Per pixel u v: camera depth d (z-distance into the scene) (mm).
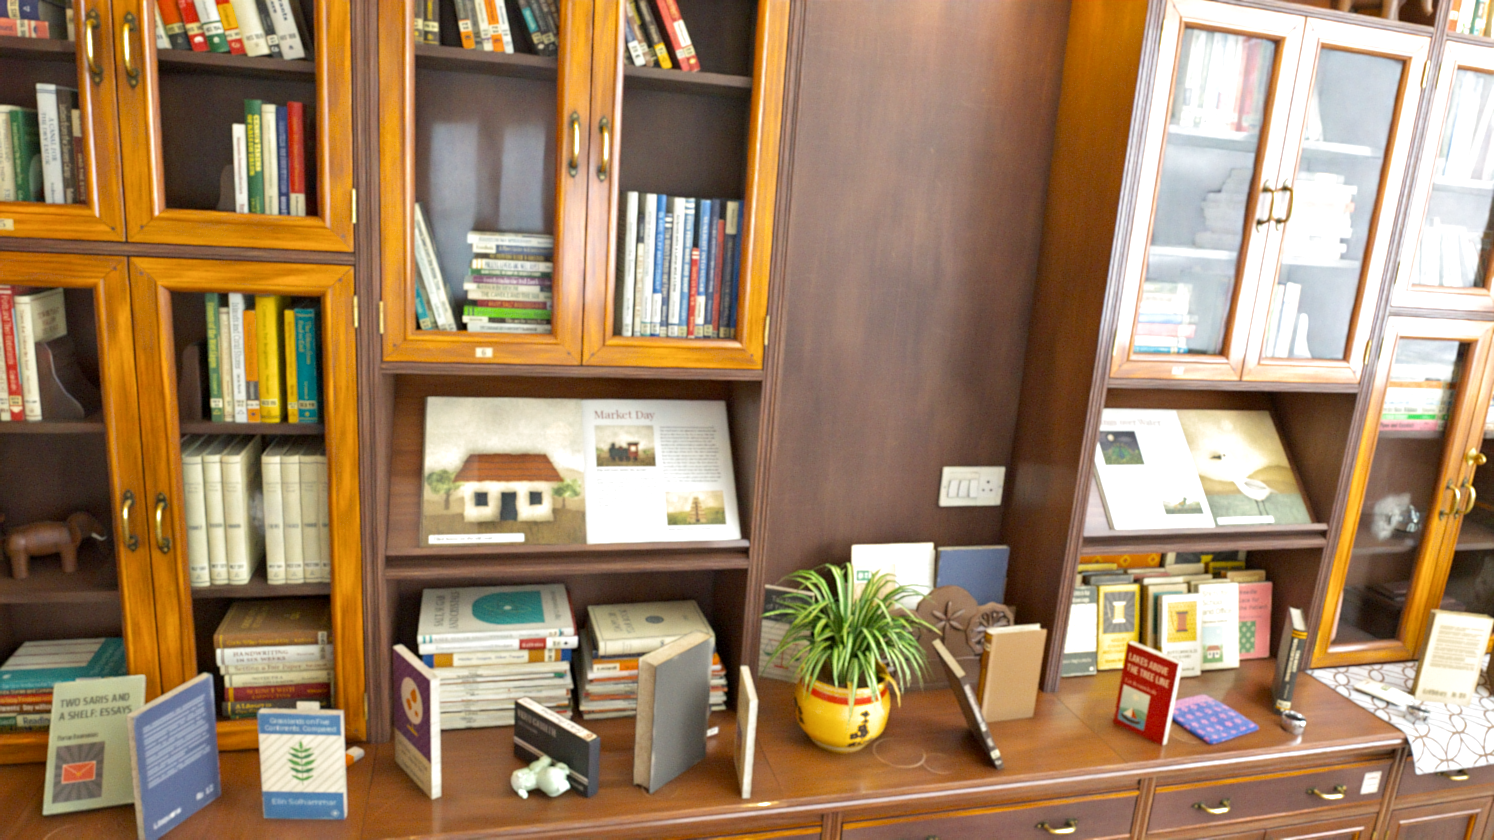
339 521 1583
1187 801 1903
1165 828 1905
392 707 1761
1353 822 2049
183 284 1437
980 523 2203
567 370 1618
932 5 1887
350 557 1602
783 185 1636
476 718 1760
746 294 1666
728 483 1843
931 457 2129
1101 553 1997
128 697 1528
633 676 1830
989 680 1888
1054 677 2042
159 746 1391
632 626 1879
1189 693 2086
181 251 1426
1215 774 1912
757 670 1852
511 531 1697
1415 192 1985
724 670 1880
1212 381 1965
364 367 1533
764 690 1973
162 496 1500
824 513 2094
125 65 1330
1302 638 1970
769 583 2101
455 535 1669
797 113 1613
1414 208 1994
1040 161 2026
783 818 1669
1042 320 2062
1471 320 2112
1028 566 2107
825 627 1757
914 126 1937
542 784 1567
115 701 1519
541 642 1752
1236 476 2161
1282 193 1900
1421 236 2018
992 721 1915
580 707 1818
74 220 1382
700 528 1787
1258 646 2273
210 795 1497
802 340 1985
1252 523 2111
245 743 1631
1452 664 2089
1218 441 2196
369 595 1622
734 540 1782
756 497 1764
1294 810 1991
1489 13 1960
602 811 1554
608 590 2008
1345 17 1840
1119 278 1849
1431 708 2085
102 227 1394
